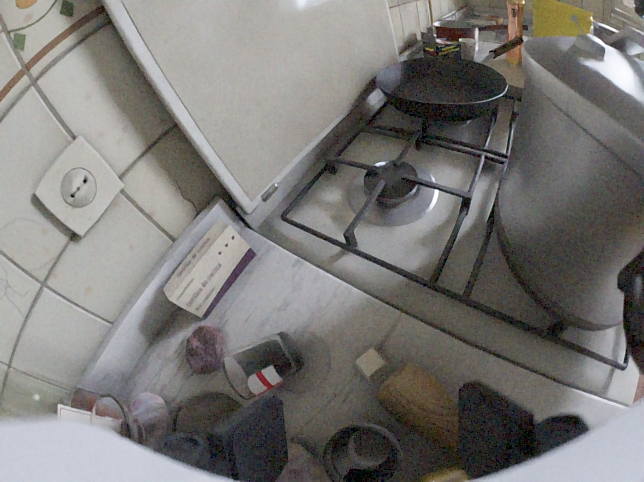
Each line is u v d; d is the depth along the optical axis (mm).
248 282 292
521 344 181
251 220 358
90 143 166
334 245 315
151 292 257
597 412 93
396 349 204
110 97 166
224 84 237
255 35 237
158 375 239
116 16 115
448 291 225
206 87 222
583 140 79
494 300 217
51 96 112
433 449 140
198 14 175
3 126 76
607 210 77
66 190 154
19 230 118
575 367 142
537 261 150
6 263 105
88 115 154
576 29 246
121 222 222
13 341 107
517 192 162
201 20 181
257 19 228
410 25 558
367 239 307
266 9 229
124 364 237
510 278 223
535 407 129
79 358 192
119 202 214
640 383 363
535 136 122
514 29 379
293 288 271
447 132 390
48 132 123
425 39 477
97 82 147
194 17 174
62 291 171
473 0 948
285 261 296
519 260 175
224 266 277
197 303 257
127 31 131
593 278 101
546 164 116
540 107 107
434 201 311
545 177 120
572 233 108
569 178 98
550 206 122
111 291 228
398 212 314
